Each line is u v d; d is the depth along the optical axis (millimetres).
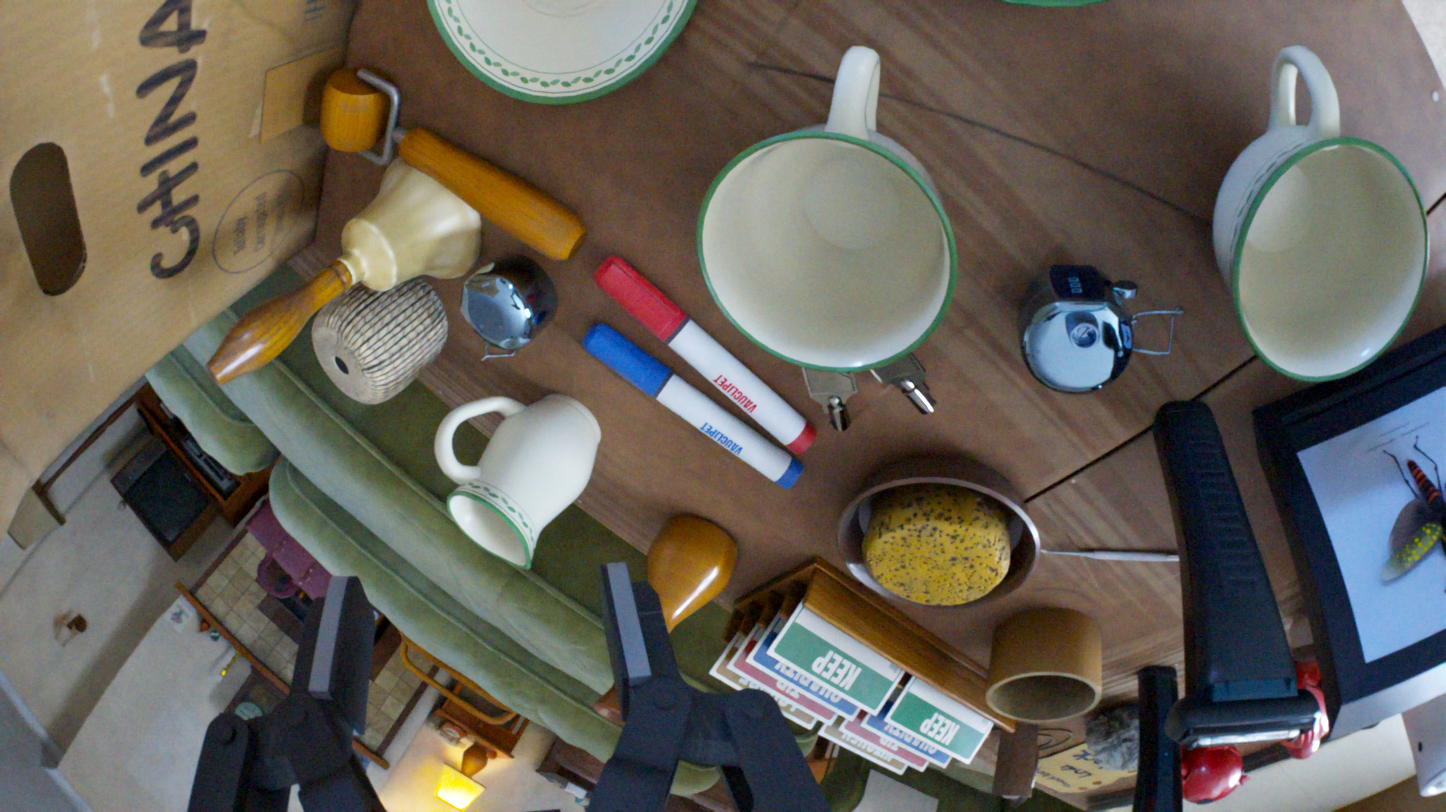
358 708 113
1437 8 268
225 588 2247
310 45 224
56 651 1606
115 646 1909
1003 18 164
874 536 295
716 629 543
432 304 343
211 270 267
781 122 219
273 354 222
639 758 104
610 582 144
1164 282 196
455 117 264
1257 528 240
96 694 1685
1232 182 134
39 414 165
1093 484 268
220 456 486
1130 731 343
